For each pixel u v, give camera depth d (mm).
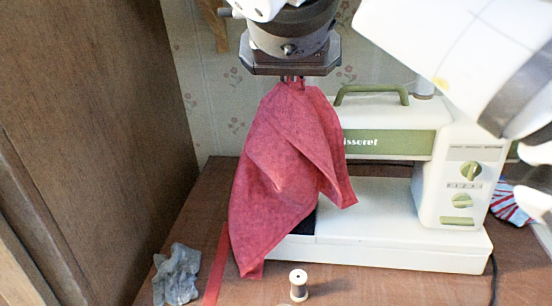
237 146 984
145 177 743
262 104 528
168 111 840
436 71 234
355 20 246
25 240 507
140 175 724
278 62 419
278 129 523
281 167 527
